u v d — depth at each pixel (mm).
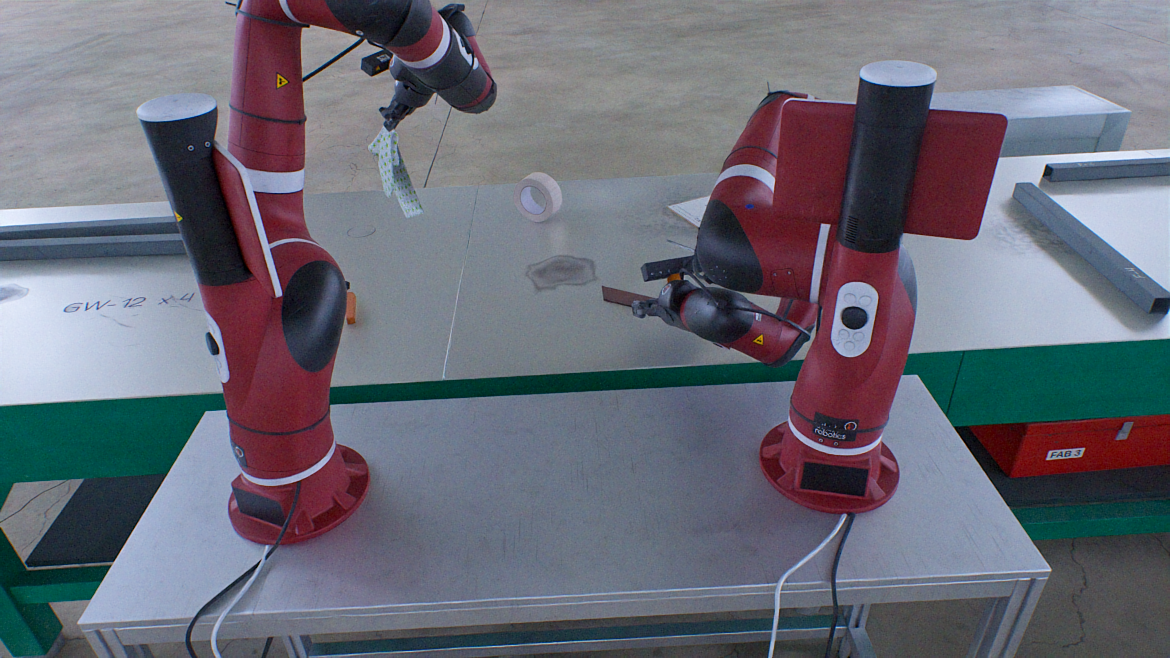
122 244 1912
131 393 1433
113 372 1494
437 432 1289
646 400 1342
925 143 912
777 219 1073
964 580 1013
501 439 1268
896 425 1262
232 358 987
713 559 1042
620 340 1524
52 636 1861
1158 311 1537
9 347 1585
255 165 1082
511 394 1467
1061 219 1825
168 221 2007
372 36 1004
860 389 1040
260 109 1056
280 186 1107
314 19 1009
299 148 1113
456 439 1272
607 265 1796
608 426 1286
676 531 1086
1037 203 1921
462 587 1017
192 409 1450
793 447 1139
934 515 1094
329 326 1013
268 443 1039
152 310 1694
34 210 2207
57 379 1481
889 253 951
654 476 1181
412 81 1474
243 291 953
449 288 1729
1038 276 1679
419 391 1453
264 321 987
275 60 1045
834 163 962
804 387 1092
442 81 1185
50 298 1757
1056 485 1851
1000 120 874
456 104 1305
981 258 1758
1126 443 1844
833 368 1039
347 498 1142
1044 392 1528
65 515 1887
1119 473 1878
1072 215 1841
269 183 1097
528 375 1446
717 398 1339
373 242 1947
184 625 1006
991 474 1890
